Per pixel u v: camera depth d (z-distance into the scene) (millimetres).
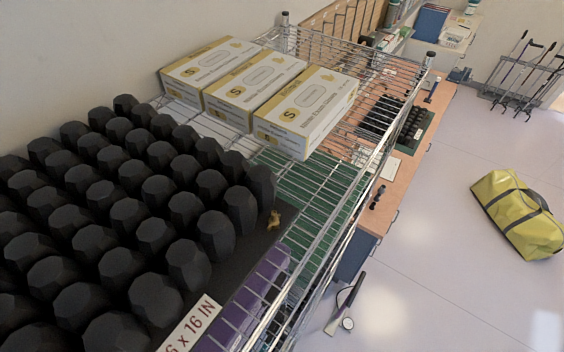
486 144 3264
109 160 418
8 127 464
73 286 297
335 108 550
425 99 2308
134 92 625
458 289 2166
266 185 403
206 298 359
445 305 2087
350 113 2140
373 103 2277
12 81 442
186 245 328
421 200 2717
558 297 2141
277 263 557
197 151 439
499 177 2515
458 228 2521
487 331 1979
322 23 1188
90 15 489
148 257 352
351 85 597
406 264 2290
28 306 296
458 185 2850
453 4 3597
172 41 648
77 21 478
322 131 545
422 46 2958
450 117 3587
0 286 309
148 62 621
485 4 3424
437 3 3657
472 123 3515
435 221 2564
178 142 457
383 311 2052
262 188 401
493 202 2522
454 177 2919
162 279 306
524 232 2278
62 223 345
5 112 452
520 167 3032
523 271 2270
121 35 548
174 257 318
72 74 507
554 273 2264
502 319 2032
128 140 446
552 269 2286
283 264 574
